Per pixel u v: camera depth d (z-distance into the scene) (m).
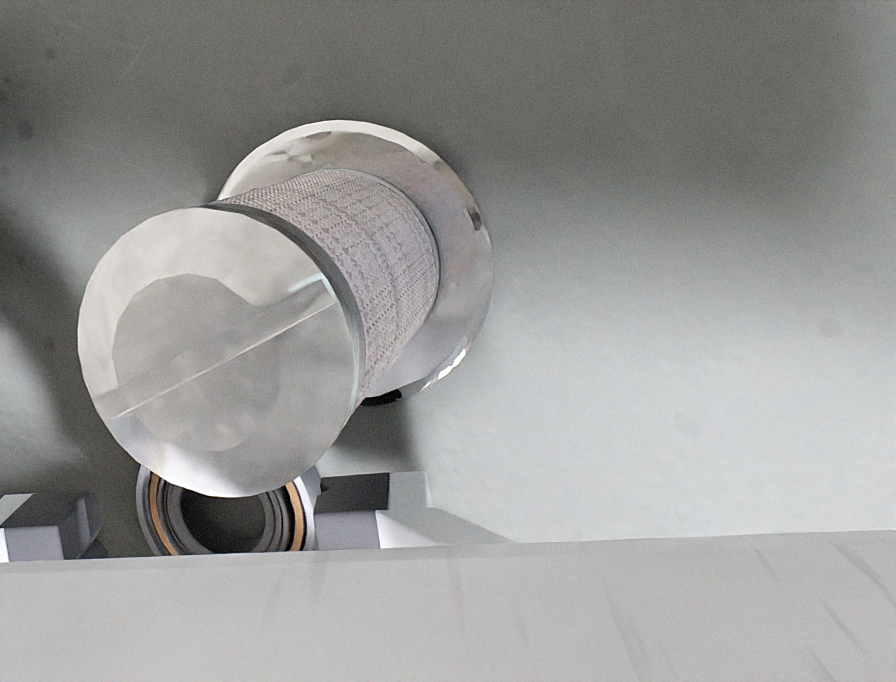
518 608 0.074
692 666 0.063
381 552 0.089
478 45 0.136
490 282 0.136
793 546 0.077
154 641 0.078
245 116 0.152
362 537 0.122
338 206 0.115
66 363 0.173
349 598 0.080
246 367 0.092
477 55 0.136
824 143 0.120
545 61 0.132
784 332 0.124
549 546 0.084
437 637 0.072
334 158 0.143
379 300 0.105
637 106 0.128
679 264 0.128
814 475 0.124
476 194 0.138
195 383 0.094
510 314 0.138
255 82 0.151
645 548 0.081
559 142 0.133
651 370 0.131
